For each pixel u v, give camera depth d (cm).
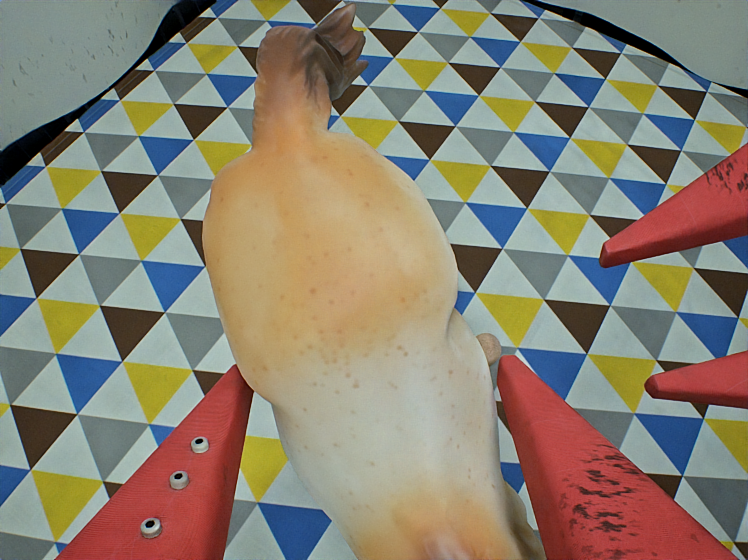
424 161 55.3
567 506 9.3
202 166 54.5
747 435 43.4
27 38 49.4
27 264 49.1
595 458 10.2
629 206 53.5
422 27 64.6
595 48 63.8
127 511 9.2
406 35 63.8
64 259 49.5
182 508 9.3
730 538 39.8
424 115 58.2
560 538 9.2
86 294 47.9
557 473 10.0
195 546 8.8
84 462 41.4
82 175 53.8
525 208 53.0
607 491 9.5
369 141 56.4
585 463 10.1
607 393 44.9
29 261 49.3
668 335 47.4
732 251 51.4
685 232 15.0
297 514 40.2
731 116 59.5
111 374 44.7
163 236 50.8
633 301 48.8
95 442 42.2
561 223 52.4
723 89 61.5
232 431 11.3
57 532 39.1
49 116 56.5
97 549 8.5
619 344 46.9
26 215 51.6
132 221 51.5
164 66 60.9
